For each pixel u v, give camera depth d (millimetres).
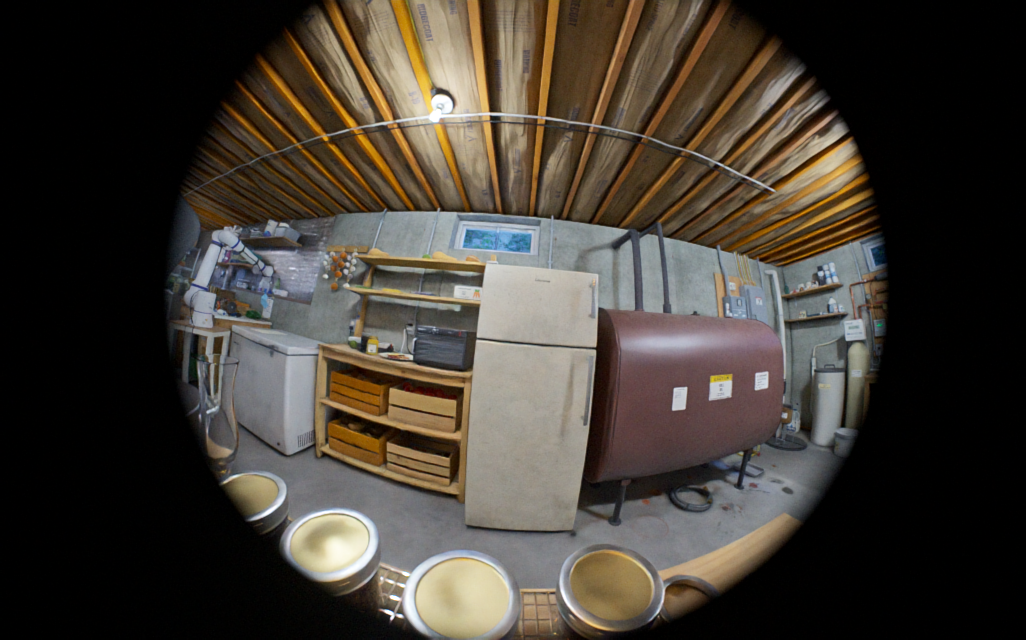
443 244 1787
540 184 1510
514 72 710
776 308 1784
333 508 92
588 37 529
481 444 882
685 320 1125
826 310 1255
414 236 1798
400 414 1116
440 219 1842
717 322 1128
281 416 837
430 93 788
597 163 1213
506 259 1774
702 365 930
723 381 910
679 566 111
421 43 548
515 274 1071
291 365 953
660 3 315
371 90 700
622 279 1773
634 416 871
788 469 790
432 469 1044
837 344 1072
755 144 730
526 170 1395
